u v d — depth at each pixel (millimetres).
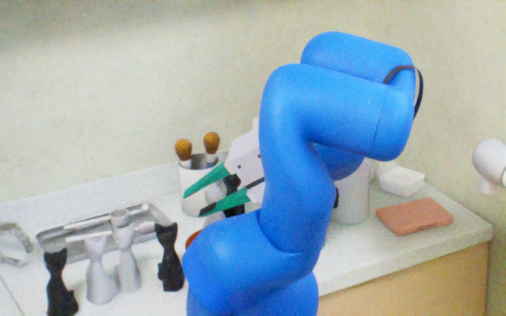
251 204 2073
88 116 1991
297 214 1244
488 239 1988
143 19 1984
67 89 1953
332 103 1213
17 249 1924
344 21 2215
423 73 2090
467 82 1971
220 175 1728
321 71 1233
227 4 2064
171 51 2035
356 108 1213
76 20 1919
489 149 1474
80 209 2027
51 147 1973
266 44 2137
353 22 2227
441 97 2053
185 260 1316
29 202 1969
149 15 1988
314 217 1253
